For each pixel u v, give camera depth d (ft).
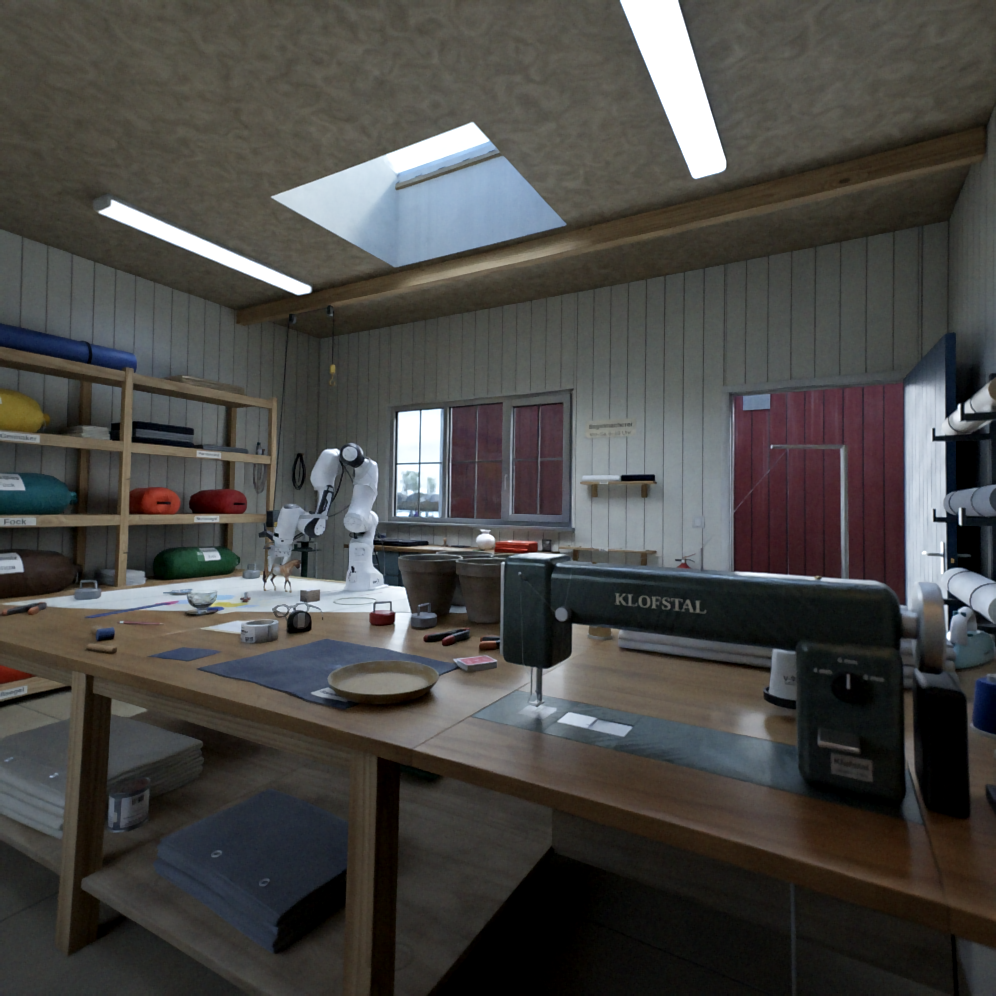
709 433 13.911
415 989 4.132
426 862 5.545
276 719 3.793
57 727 7.597
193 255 13.923
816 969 5.187
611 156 9.735
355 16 7.096
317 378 20.463
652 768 3.053
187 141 9.584
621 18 7.061
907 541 11.606
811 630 2.936
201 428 16.739
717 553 13.723
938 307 11.847
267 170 10.327
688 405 14.178
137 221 11.843
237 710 3.985
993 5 6.940
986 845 2.450
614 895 6.051
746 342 13.582
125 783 6.276
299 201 11.784
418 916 4.835
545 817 6.359
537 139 9.316
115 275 14.831
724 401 13.725
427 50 7.578
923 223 11.956
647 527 14.563
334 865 4.997
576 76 7.980
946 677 2.882
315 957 4.409
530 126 9.007
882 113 8.708
